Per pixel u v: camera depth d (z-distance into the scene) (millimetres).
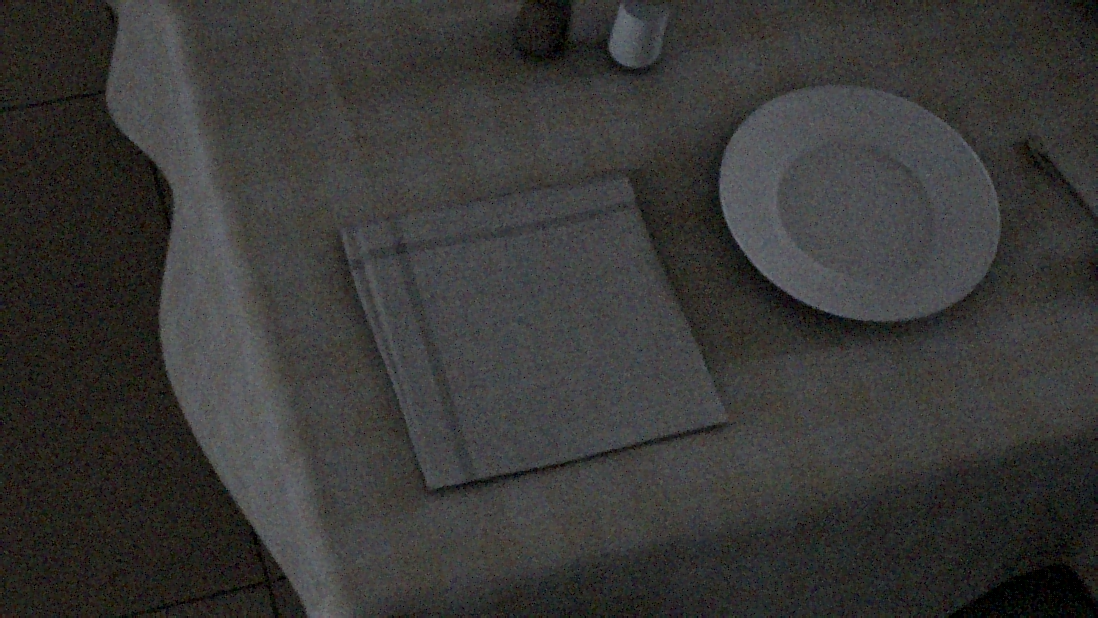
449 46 1435
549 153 1394
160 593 1999
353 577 1209
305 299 1309
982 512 1364
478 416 1274
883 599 1401
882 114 1422
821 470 1281
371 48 1427
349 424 1265
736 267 1359
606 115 1416
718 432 1289
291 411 1266
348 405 1272
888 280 1353
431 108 1404
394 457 1256
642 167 1395
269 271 1318
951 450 1300
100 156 2269
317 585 1349
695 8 1478
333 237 1338
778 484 1273
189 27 1419
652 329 1321
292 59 1414
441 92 1412
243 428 1348
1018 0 1515
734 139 1392
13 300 2158
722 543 1272
